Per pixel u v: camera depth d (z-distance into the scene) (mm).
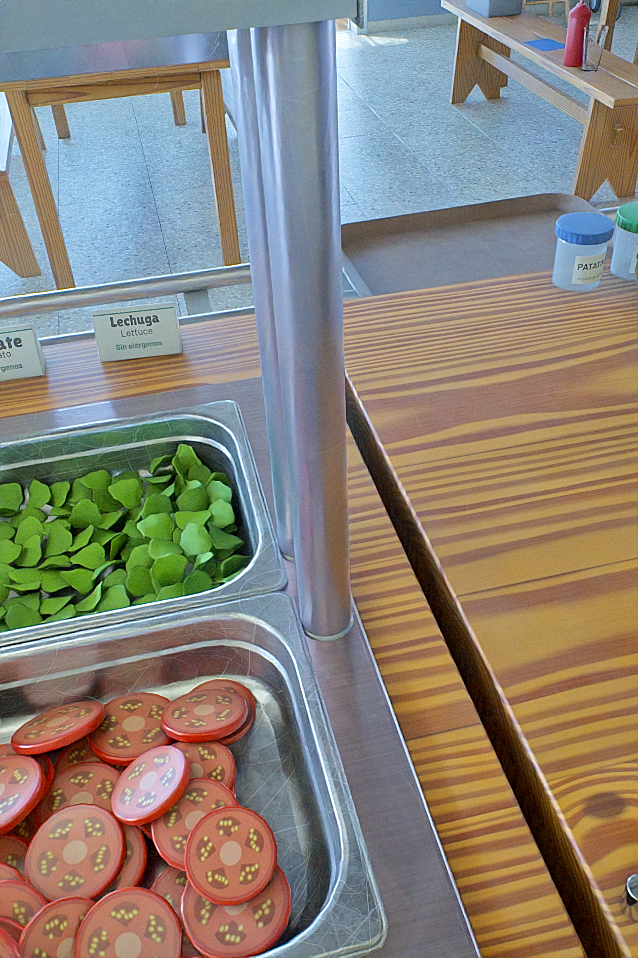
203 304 1253
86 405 861
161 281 1260
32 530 787
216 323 990
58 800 574
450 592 659
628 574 661
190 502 786
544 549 686
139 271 3120
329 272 437
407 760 540
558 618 631
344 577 586
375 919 460
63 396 886
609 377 870
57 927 495
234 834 526
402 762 539
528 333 943
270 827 568
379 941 453
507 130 4116
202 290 1287
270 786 591
